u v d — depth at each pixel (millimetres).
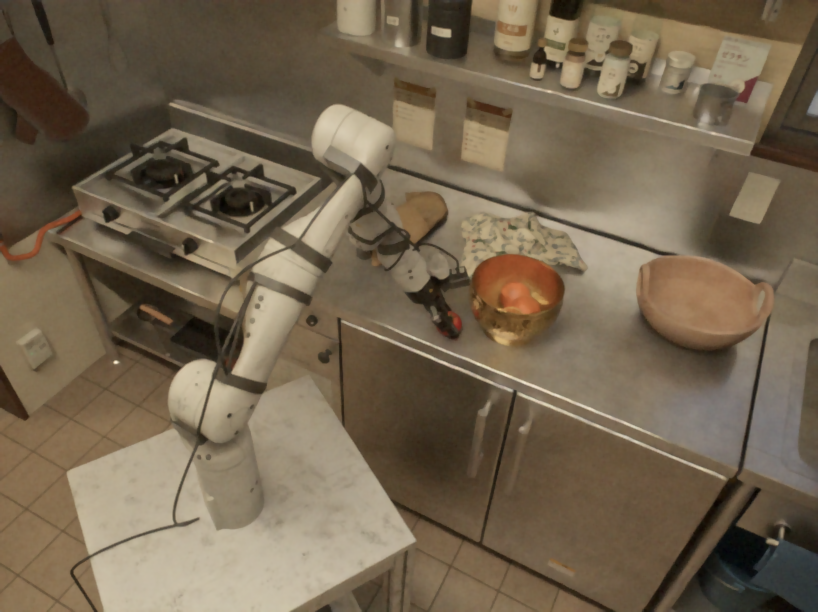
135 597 1025
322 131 934
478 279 1515
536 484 1603
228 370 895
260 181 2054
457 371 1489
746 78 1364
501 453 1635
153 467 1192
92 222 2045
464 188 1942
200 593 1033
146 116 2262
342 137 928
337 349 1662
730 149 1314
